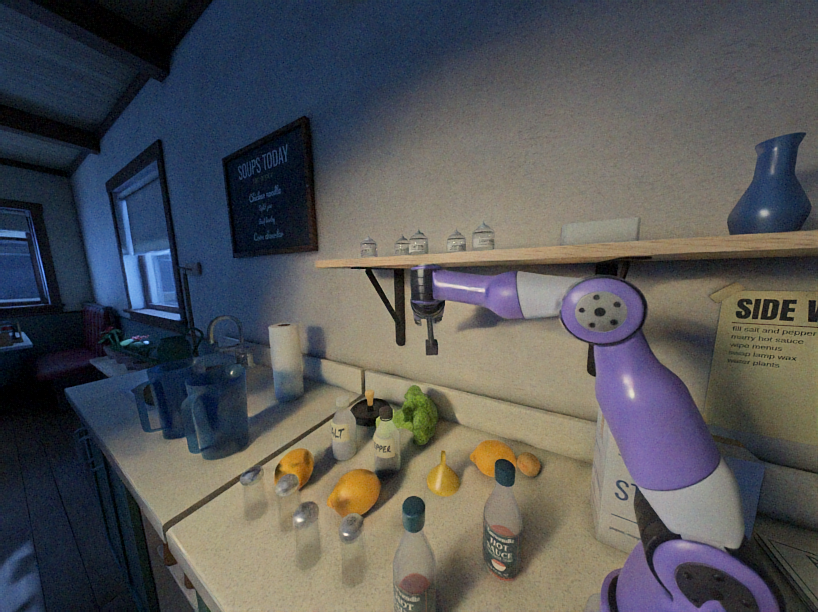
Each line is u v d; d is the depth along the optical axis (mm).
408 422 658
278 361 862
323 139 920
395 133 768
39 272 3031
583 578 362
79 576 1106
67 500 1488
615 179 524
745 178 437
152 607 788
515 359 675
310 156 953
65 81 1691
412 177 759
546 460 591
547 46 553
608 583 278
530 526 437
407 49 715
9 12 1251
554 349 624
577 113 542
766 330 446
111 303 2884
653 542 212
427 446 645
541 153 584
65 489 1566
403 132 755
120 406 870
